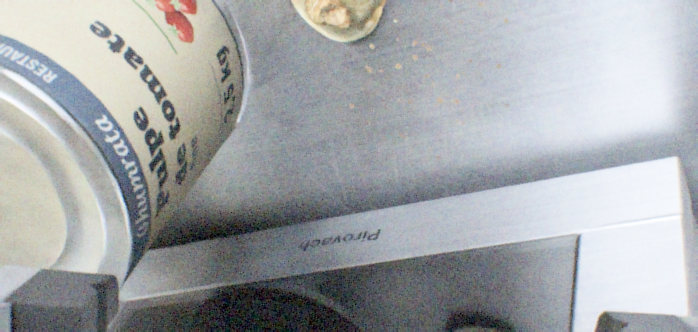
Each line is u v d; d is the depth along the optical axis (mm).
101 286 115
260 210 573
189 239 602
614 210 439
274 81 519
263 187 562
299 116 527
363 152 529
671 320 116
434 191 530
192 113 452
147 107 416
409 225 498
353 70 501
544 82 475
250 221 580
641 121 473
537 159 501
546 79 474
